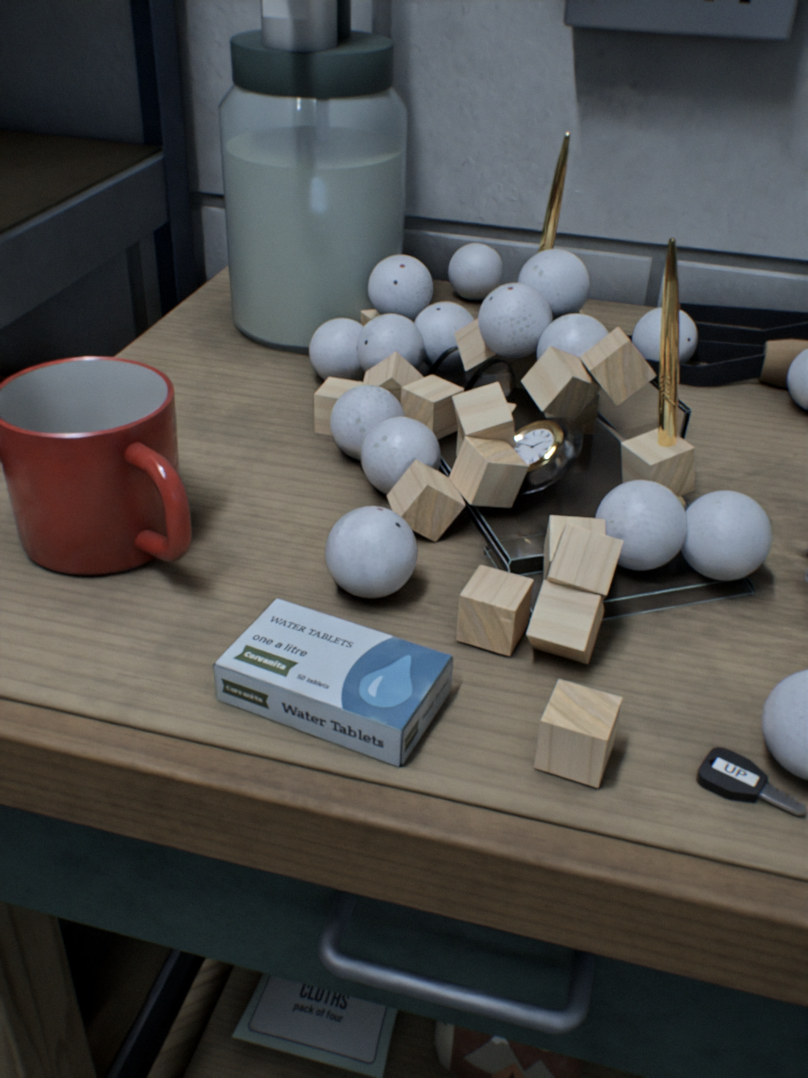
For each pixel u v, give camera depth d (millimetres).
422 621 481
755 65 718
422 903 400
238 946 529
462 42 759
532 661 459
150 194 799
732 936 364
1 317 645
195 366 701
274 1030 1006
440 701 430
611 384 546
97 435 457
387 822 382
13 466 473
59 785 421
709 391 693
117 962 1141
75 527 481
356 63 634
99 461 464
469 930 473
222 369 699
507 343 592
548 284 605
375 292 674
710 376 695
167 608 483
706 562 487
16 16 837
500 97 773
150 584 498
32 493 475
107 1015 1090
